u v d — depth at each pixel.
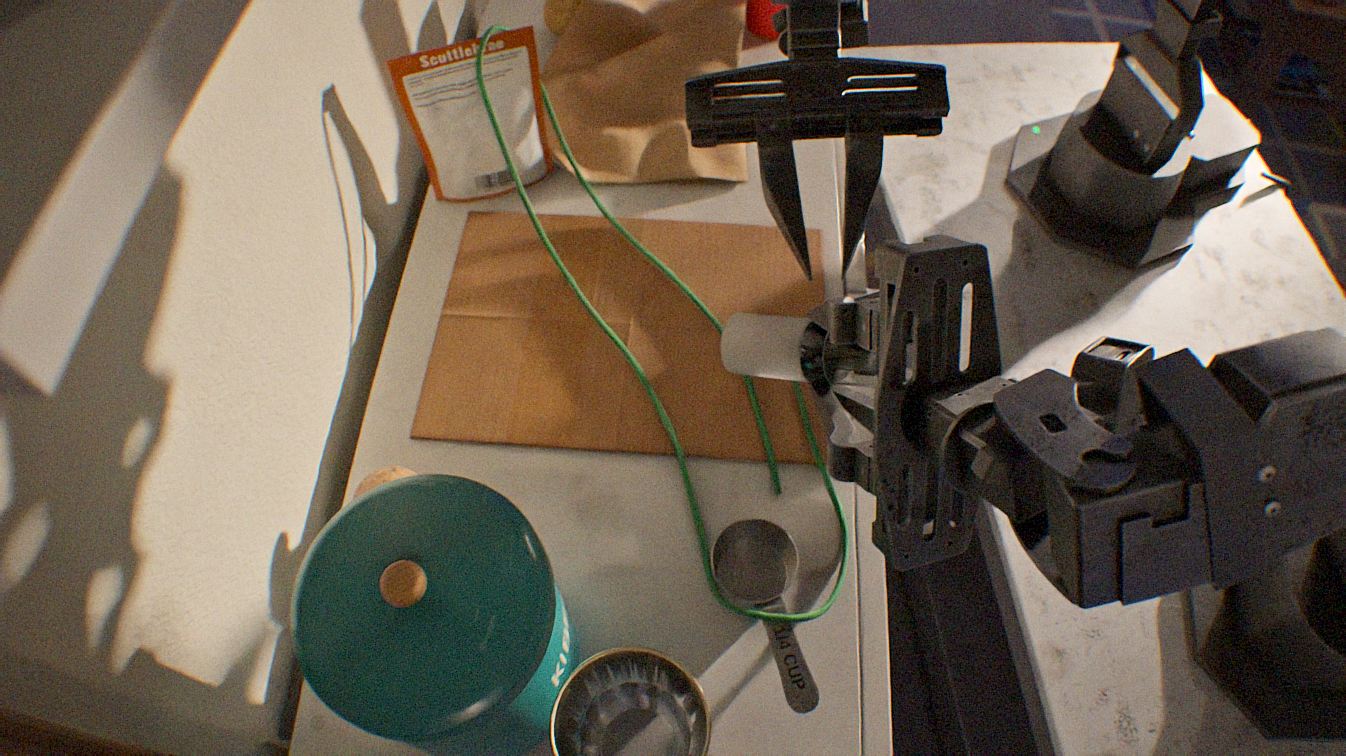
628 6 0.768
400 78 0.586
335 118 0.570
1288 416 0.234
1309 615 0.527
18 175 0.122
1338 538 0.537
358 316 0.638
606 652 0.429
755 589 0.538
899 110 0.457
